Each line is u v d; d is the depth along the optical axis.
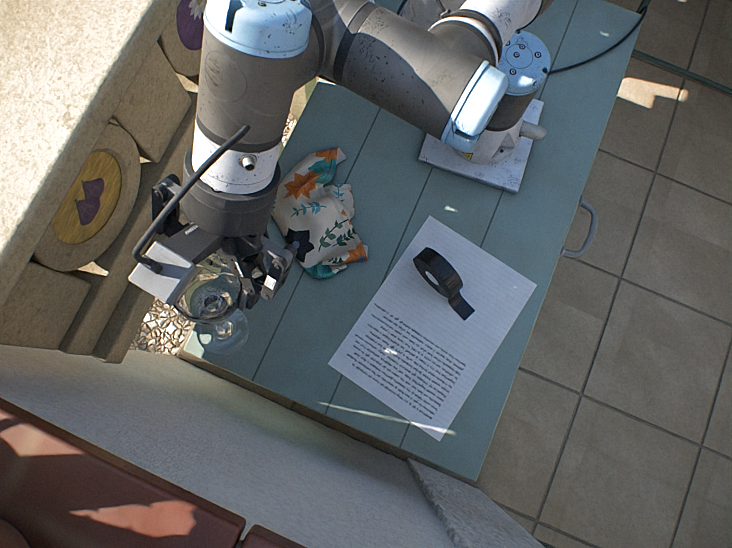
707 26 1.539
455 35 0.360
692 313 1.360
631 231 1.405
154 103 0.567
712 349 1.341
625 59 0.916
